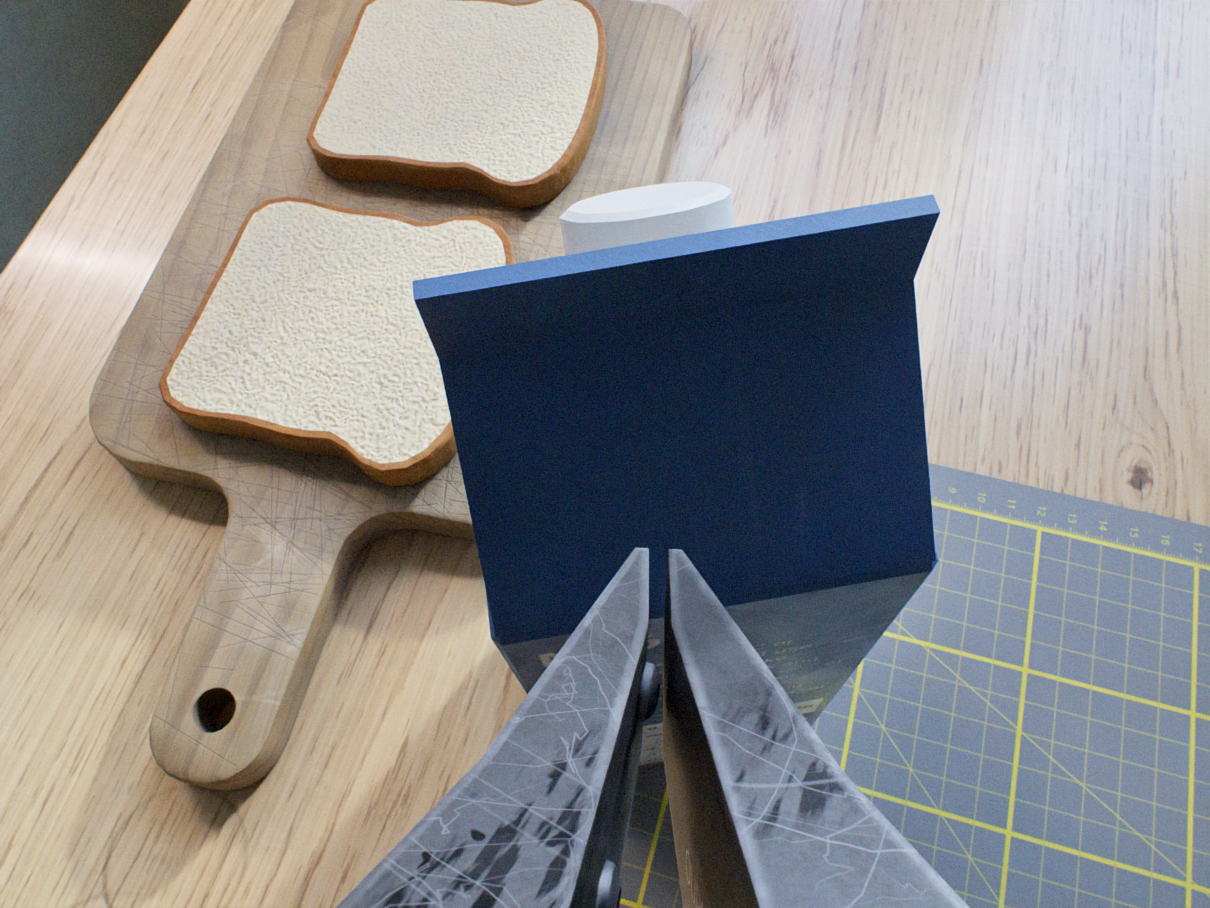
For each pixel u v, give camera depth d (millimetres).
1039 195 385
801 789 70
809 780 71
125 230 407
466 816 67
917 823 280
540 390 133
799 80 422
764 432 136
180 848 292
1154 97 405
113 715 312
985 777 285
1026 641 302
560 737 75
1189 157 389
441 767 299
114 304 389
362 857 288
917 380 136
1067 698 294
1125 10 429
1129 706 291
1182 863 271
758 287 128
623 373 133
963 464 334
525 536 138
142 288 392
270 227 362
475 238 354
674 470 137
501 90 387
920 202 120
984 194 387
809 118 412
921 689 297
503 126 378
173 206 411
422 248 353
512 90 387
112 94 797
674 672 90
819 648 179
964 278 369
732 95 420
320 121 386
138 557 337
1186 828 275
